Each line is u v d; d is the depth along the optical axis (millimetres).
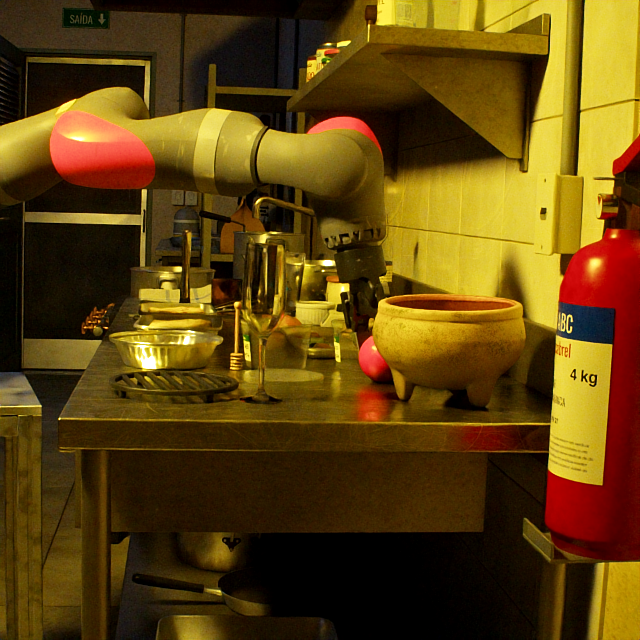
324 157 1610
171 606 2468
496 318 1464
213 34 7003
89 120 1701
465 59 1781
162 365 1747
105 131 1686
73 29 6899
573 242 1552
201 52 7007
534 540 1225
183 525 1526
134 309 2698
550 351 1607
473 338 1451
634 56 1369
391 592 2612
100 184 1716
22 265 7152
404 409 1484
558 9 1658
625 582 1382
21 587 1921
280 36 6698
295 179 1628
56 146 1703
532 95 1782
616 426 1148
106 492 1388
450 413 1465
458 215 2253
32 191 1844
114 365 1784
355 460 1543
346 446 1389
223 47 7019
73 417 1350
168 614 2419
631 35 1379
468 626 2093
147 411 1407
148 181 1715
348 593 2597
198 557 2727
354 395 1581
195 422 1364
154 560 2785
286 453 1531
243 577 2595
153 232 7100
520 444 1415
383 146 2904
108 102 1740
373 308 1668
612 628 1417
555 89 1670
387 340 1498
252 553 2709
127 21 6932
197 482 1521
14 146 1801
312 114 2874
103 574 1397
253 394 1560
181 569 2724
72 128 1695
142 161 1689
